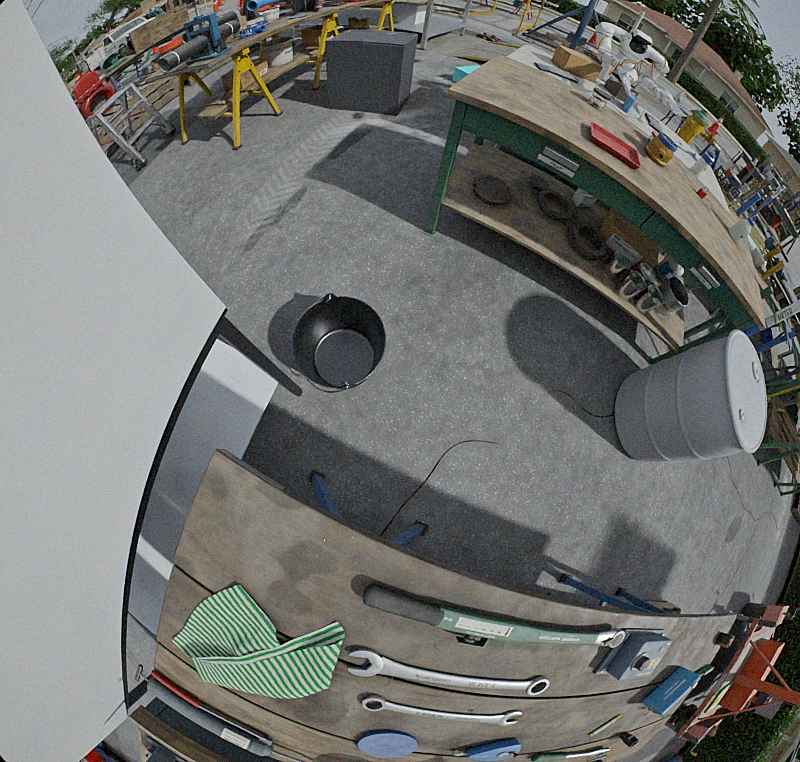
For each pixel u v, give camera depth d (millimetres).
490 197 1255
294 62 1483
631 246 1191
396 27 1934
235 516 446
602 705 376
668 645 359
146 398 393
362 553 453
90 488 287
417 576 451
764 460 1354
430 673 399
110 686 210
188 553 419
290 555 441
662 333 1251
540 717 375
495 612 444
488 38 2426
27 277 118
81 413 255
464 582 454
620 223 1175
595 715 366
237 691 351
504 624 412
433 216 1369
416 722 370
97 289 229
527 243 1264
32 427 165
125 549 388
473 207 1281
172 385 453
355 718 364
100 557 307
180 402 515
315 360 1319
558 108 747
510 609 446
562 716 373
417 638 425
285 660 380
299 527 453
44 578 147
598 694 393
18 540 114
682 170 805
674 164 802
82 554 257
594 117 774
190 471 966
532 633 407
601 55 838
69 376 222
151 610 794
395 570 451
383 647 416
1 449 109
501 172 1358
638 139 792
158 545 881
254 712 338
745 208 1835
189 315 431
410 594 443
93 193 160
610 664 401
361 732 352
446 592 448
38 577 134
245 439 1013
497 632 407
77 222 158
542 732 358
